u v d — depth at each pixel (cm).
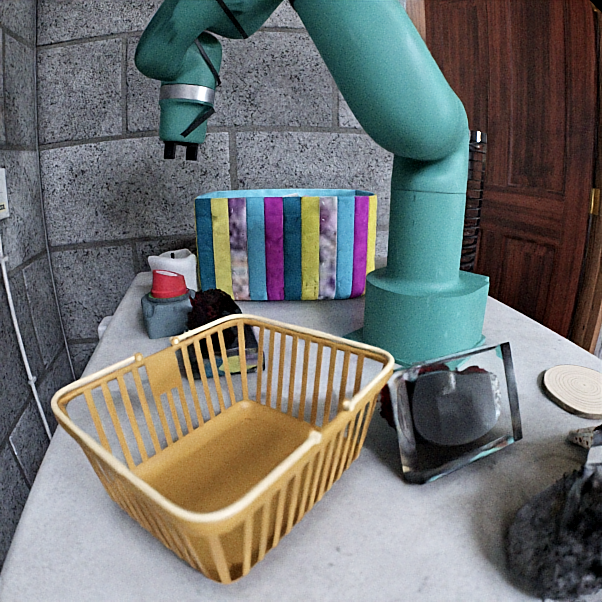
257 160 82.8
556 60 114.3
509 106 138.0
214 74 47.7
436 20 150.3
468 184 165.8
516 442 28.3
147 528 20.5
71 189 75.8
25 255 67.1
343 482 25.7
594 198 122.9
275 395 36.0
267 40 73.4
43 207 75.7
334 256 57.2
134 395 35.6
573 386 34.1
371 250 59.2
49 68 64.9
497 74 137.0
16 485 52.6
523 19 118.2
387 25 24.5
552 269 142.9
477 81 146.3
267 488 15.1
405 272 40.2
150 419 25.8
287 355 43.5
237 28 41.6
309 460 17.5
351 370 40.2
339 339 27.4
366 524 22.2
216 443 29.1
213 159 80.8
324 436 18.3
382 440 29.8
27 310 67.1
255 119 79.5
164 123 48.4
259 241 55.6
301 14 27.7
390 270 42.1
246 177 83.7
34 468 60.7
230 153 81.2
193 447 28.4
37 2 58.5
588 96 108.9
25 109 62.5
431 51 159.0
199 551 19.9
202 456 27.7
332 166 86.7
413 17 79.0
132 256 84.3
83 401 34.2
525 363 40.4
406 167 37.6
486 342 45.8
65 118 70.0
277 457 27.7
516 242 154.3
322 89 79.8
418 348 39.9
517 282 157.4
